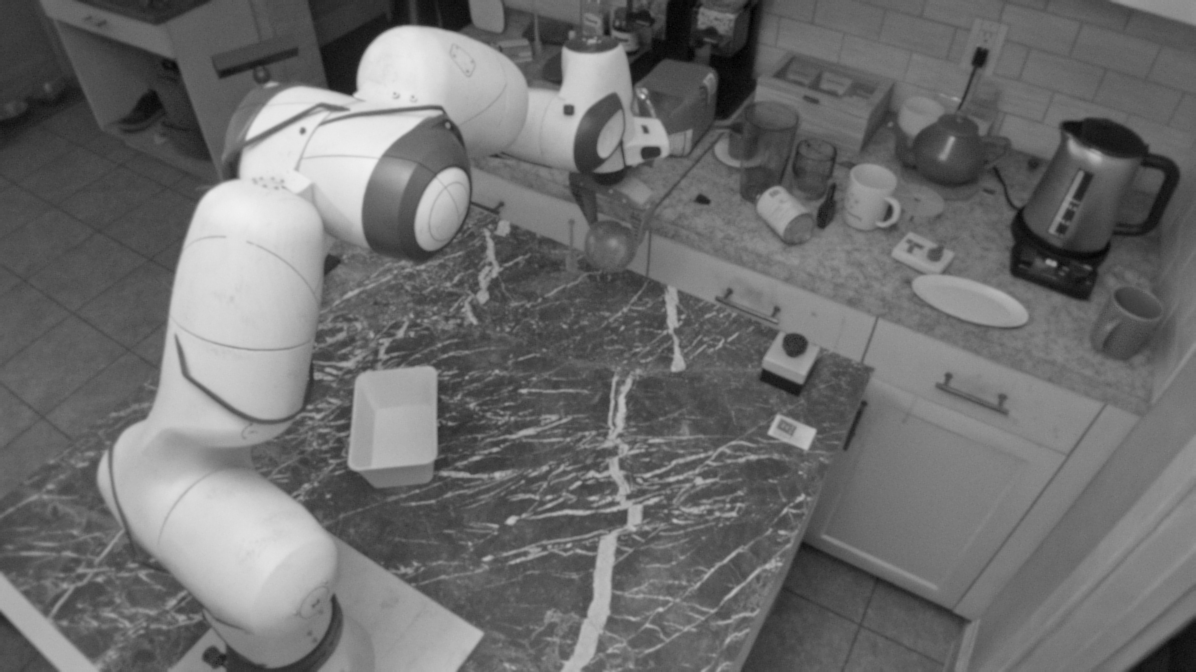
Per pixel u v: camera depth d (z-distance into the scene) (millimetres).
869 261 1372
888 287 1324
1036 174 1585
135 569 978
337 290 1367
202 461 629
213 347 547
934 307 1290
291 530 604
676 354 1272
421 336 1291
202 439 574
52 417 2221
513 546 1022
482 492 1080
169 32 2443
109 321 2513
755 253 1385
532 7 2072
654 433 1158
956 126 1457
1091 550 1161
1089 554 1115
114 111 3165
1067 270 1332
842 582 1910
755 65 1847
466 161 617
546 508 1064
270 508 613
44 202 2987
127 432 658
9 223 2889
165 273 2688
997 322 1259
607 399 1203
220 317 541
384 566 997
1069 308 1295
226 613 586
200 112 2664
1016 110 1593
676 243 1475
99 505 1044
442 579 986
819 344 1447
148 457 599
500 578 989
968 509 1520
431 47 632
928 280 1320
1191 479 879
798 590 1895
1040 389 1253
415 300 1352
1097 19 1404
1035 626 1221
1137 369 1195
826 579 1916
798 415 1185
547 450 1133
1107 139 1239
